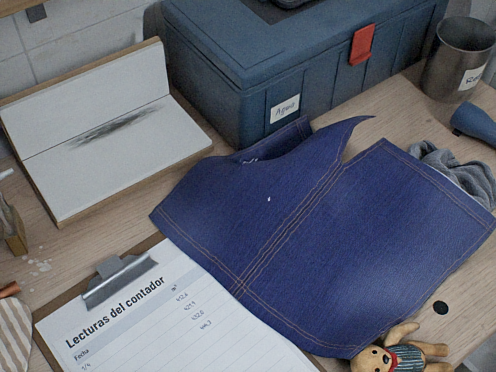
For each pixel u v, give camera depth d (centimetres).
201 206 72.1
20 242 68.5
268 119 77.0
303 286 67.1
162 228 72.4
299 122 81.5
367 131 83.9
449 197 69.7
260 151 79.1
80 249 71.1
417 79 91.1
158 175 77.6
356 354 58.7
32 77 79.7
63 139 79.3
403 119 85.5
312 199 66.8
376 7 77.5
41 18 74.2
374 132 83.8
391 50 85.4
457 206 69.5
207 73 76.1
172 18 77.2
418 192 69.2
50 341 63.1
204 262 69.0
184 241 70.8
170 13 77.0
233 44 72.2
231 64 70.0
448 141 82.7
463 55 80.1
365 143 82.4
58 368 61.3
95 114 79.8
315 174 67.9
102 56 84.7
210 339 63.3
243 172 70.3
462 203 69.7
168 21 79.1
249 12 76.7
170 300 66.2
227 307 65.7
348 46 77.6
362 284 67.8
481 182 75.0
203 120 85.2
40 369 61.6
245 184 69.1
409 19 82.7
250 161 71.5
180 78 85.2
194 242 70.4
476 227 69.1
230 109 75.5
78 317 64.9
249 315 65.1
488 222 69.5
